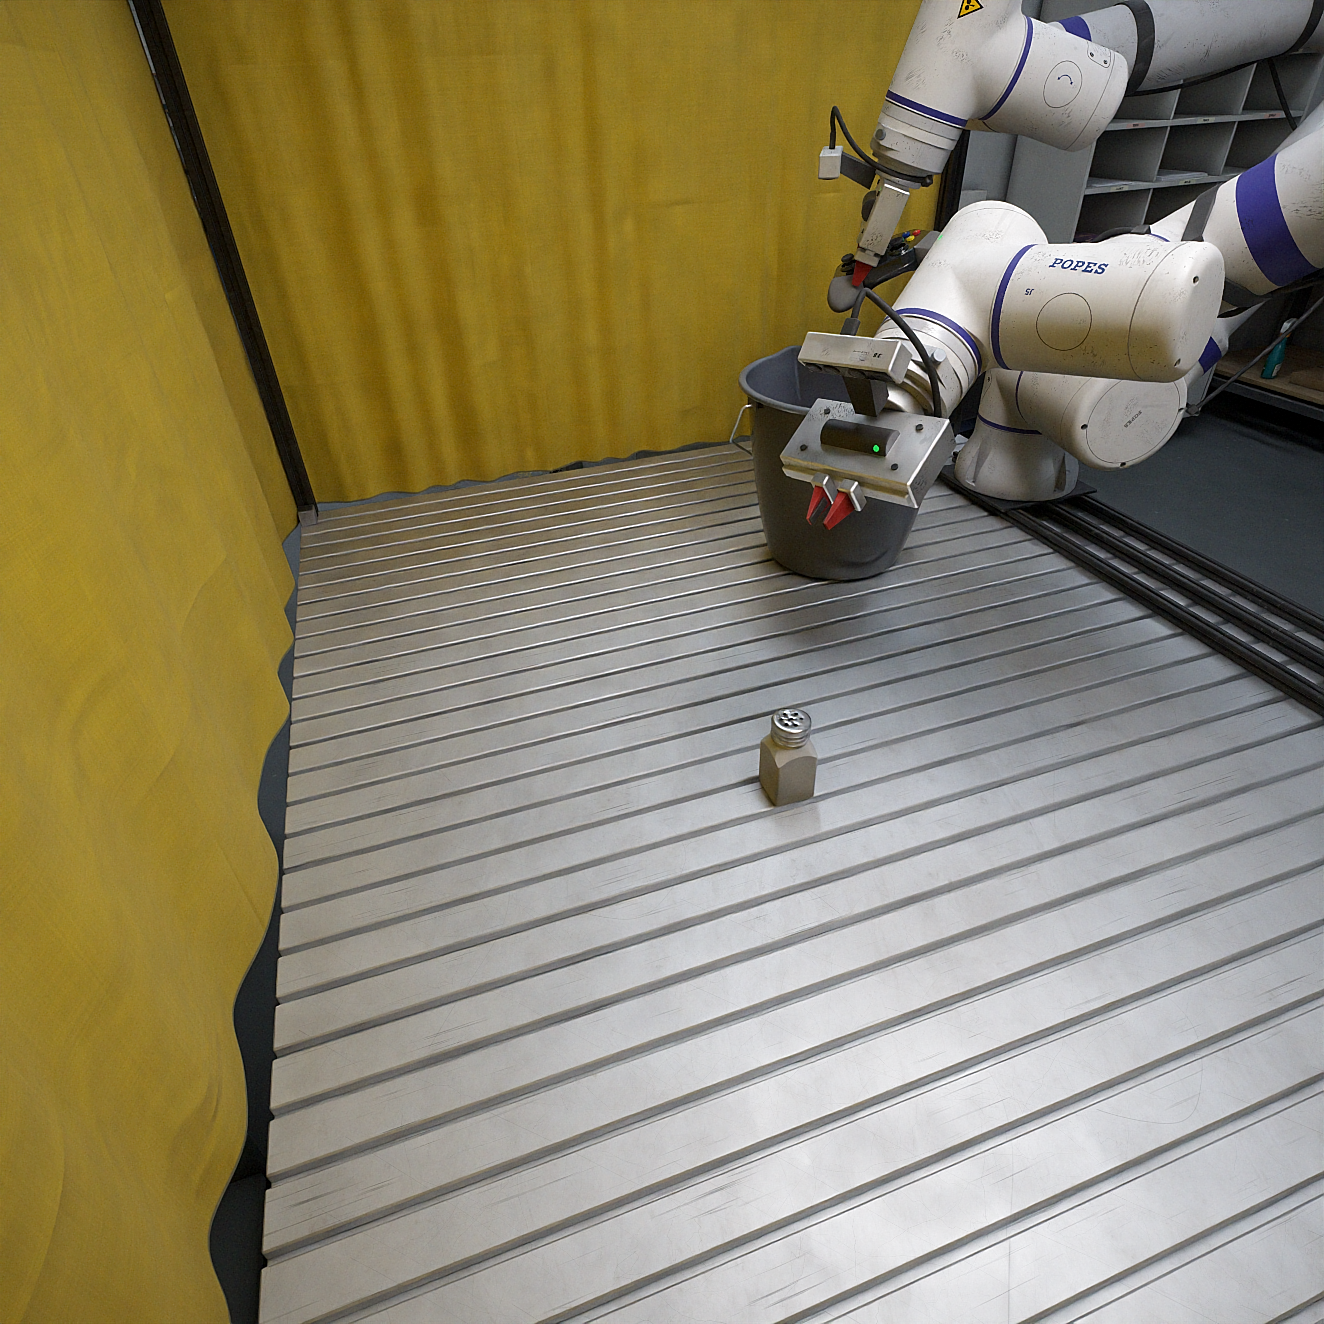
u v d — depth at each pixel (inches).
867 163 39.09
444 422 58.44
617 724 37.92
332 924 29.04
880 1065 24.18
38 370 20.55
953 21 33.62
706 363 62.42
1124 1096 23.19
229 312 48.64
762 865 30.48
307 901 30.02
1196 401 133.04
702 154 54.45
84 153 29.13
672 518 55.01
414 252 52.11
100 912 17.84
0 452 18.01
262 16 43.72
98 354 26.46
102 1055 17.55
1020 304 25.70
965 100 35.49
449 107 48.30
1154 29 39.06
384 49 46.17
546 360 57.96
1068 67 34.88
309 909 29.61
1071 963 27.20
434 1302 19.85
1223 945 27.01
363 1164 22.48
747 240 58.35
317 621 45.87
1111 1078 23.62
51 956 16.17
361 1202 21.71
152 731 22.91
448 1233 21.04
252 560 40.10
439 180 49.84
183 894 24.11
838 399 50.00
